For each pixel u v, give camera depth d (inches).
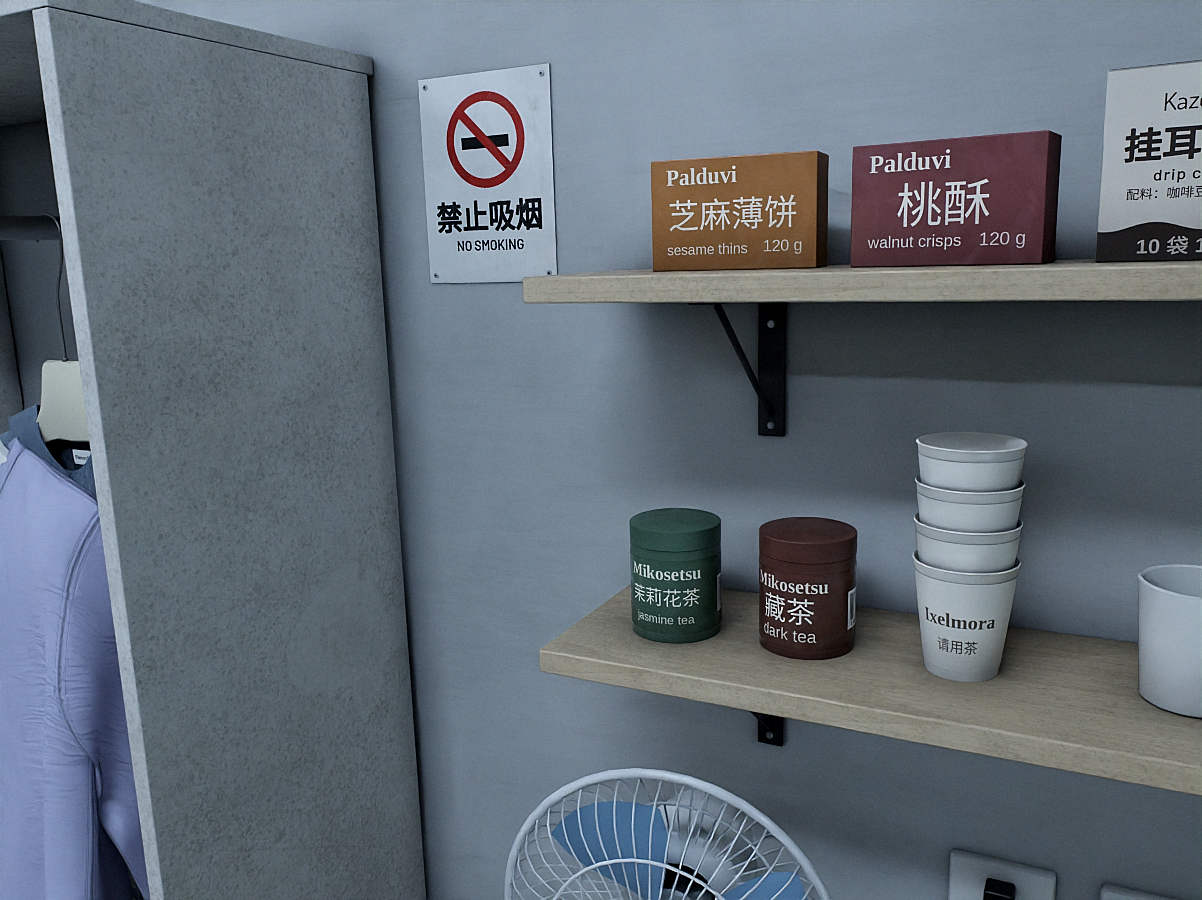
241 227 34.49
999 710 26.94
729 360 35.56
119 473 30.81
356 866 42.21
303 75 36.64
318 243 37.87
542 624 41.50
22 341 53.67
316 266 37.86
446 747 45.24
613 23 35.16
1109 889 32.72
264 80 35.00
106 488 30.62
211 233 33.36
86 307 29.48
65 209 29.07
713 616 32.51
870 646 31.47
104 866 39.07
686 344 36.20
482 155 38.48
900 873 36.29
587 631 33.45
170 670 32.99
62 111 28.42
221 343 34.03
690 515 33.16
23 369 54.09
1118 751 24.62
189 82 32.20
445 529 42.89
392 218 41.08
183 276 32.47
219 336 33.94
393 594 43.29
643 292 28.05
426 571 43.82
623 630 33.44
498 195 38.49
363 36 40.04
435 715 45.18
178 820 33.68
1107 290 22.79
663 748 39.93
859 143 32.15
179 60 31.81
